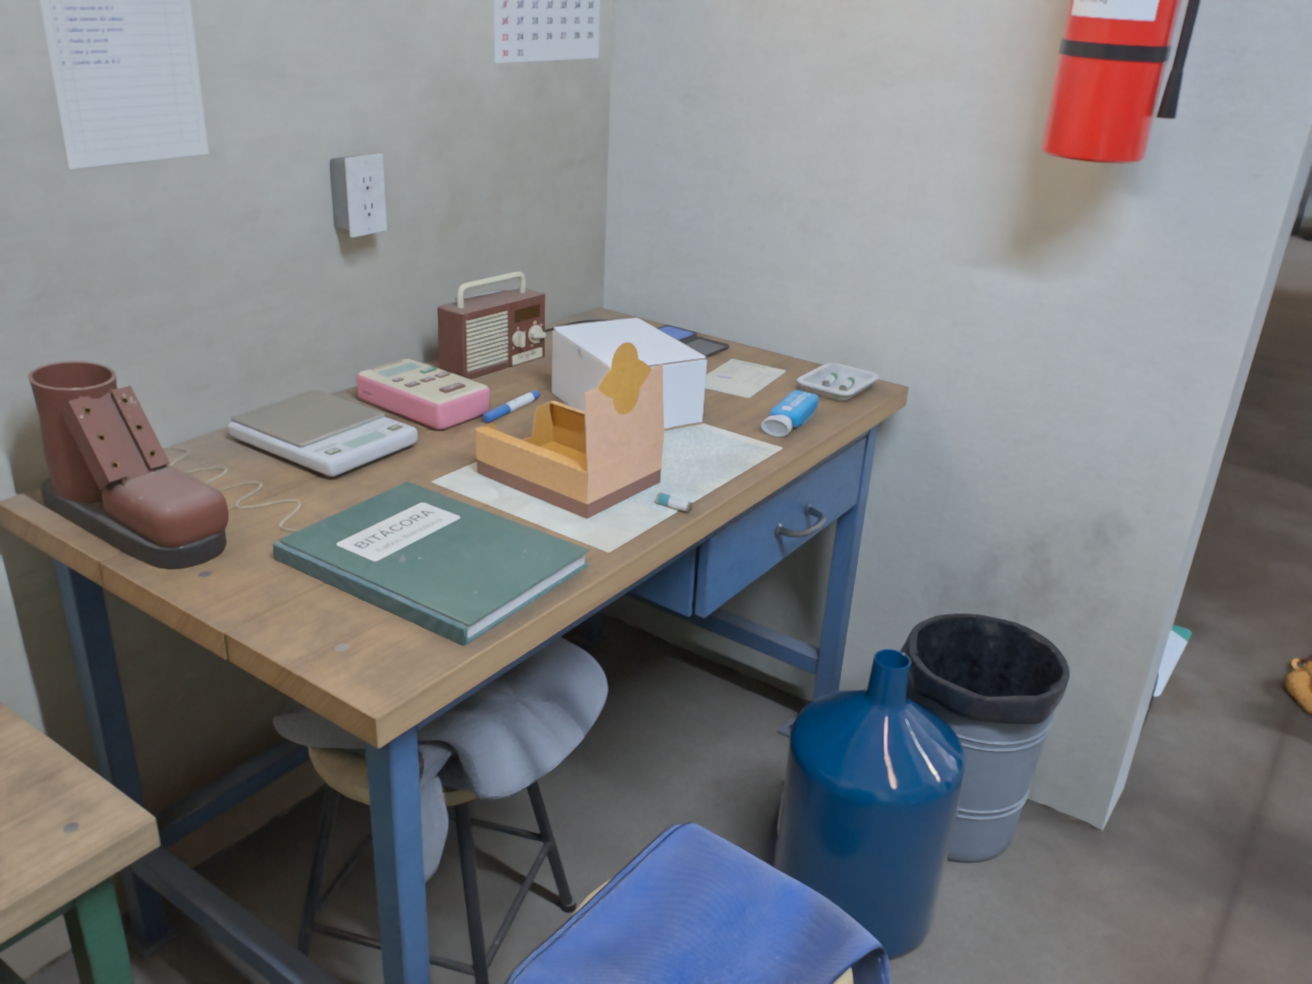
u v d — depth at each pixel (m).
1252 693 2.430
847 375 1.909
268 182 1.553
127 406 1.261
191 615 1.146
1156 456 1.734
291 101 1.545
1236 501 3.350
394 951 1.210
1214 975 1.726
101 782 1.098
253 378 1.628
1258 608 2.770
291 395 1.694
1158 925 1.813
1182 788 2.128
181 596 1.174
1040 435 1.832
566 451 1.568
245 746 1.828
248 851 1.859
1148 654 1.848
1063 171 1.675
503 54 1.848
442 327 1.796
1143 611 1.828
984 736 1.780
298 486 1.427
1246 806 2.090
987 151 1.731
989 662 1.970
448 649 1.110
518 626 1.155
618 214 2.186
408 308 1.840
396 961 1.215
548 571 1.217
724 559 1.571
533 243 2.050
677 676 2.379
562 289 2.159
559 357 1.728
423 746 1.334
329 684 1.047
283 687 1.085
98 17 1.300
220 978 1.629
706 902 1.206
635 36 2.031
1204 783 2.145
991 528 1.939
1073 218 1.689
